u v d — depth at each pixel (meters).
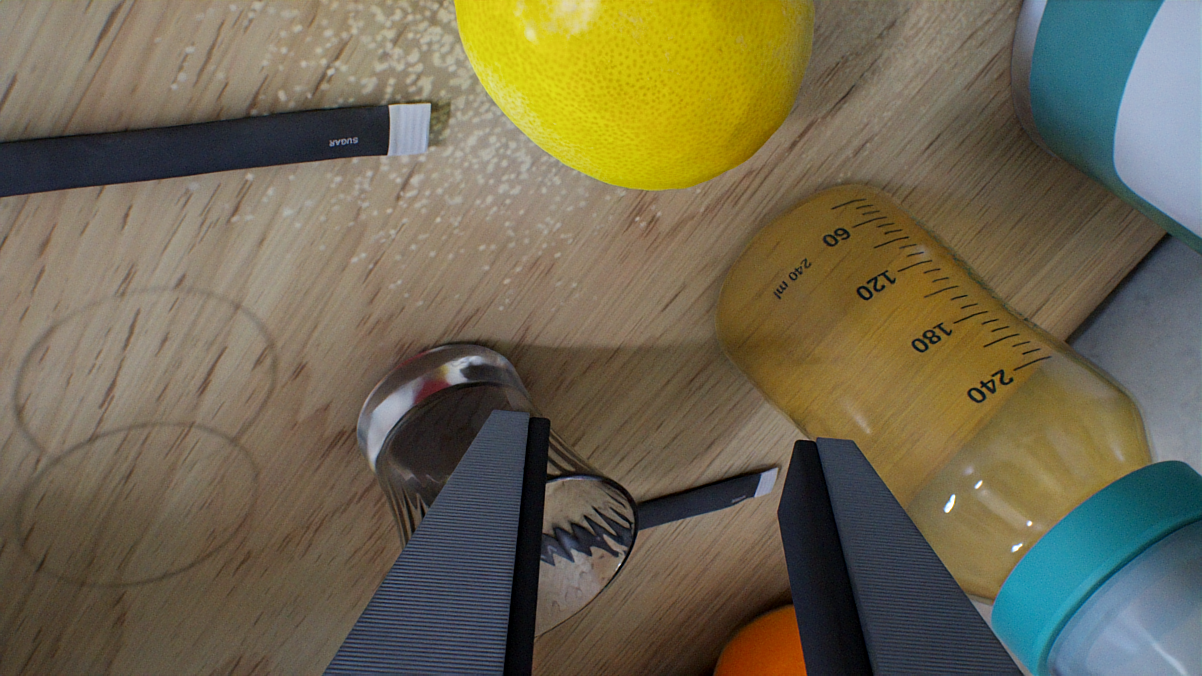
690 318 0.324
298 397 0.274
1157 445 0.419
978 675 0.081
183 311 0.243
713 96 0.193
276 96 0.222
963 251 0.367
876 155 0.317
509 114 0.207
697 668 0.469
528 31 0.187
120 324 0.238
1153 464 0.244
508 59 0.194
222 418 0.267
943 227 0.353
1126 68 0.281
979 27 0.303
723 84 0.193
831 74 0.289
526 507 0.093
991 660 0.083
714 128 0.199
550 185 0.268
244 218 0.236
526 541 0.089
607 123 0.195
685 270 0.310
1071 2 0.290
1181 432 0.414
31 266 0.221
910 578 0.089
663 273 0.307
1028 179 0.358
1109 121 0.293
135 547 0.280
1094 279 0.417
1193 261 0.426
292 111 0.226
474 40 0.197
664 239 0.298
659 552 0.397
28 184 0.204
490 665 0.078
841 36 0.282
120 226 0.224
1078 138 0.310
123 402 0.251
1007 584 0.247
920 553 0.092
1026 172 0.355
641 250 0.297
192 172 0.217
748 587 0.445
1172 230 0.305
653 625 0.428
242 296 0.248
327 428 0.285
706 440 0.367
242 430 0.272
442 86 0.238
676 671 0.461
